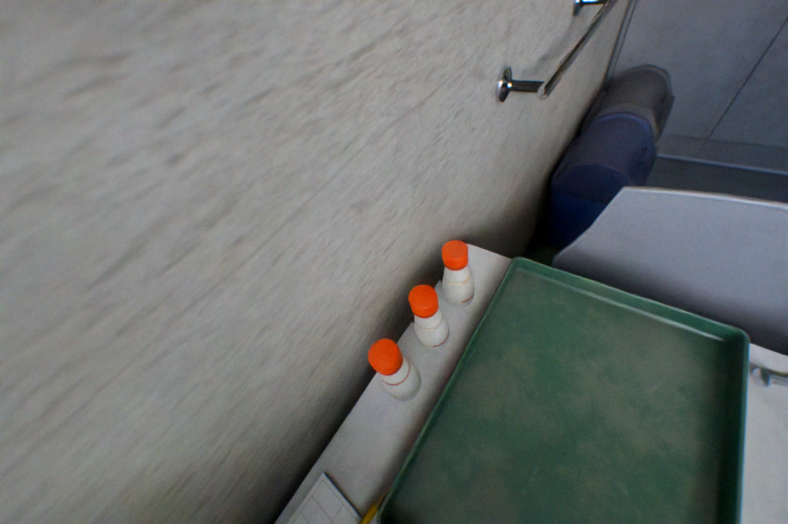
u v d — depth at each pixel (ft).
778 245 1.135
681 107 4.146
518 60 1.514
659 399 0.959
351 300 1.056
